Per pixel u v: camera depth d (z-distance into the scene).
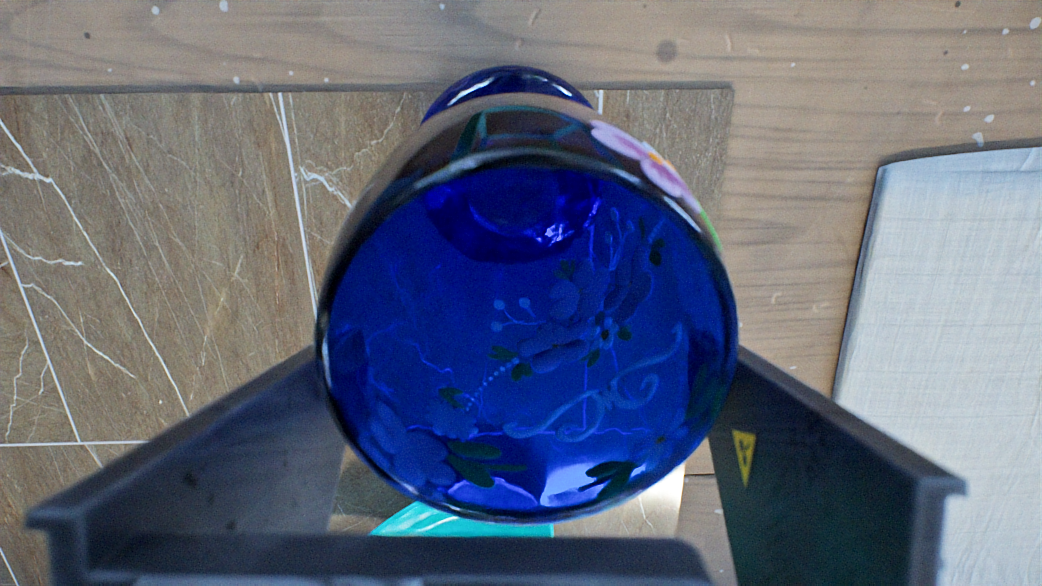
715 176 0.237
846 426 0.068
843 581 0.067
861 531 0.064
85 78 0.217
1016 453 0.297
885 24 0.218
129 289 0.248
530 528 0.291
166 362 0.263
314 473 0.100
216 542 0.054
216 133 0.224
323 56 0.217
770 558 0.087
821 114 0.231
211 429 0.068
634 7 0.213
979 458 0.297
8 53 0.213
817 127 0.233
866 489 0.063
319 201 0.236
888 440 0.064
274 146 0.226
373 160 0.230
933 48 0.222
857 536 0.064
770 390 0.088
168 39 0.213
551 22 0.215
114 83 0.218
